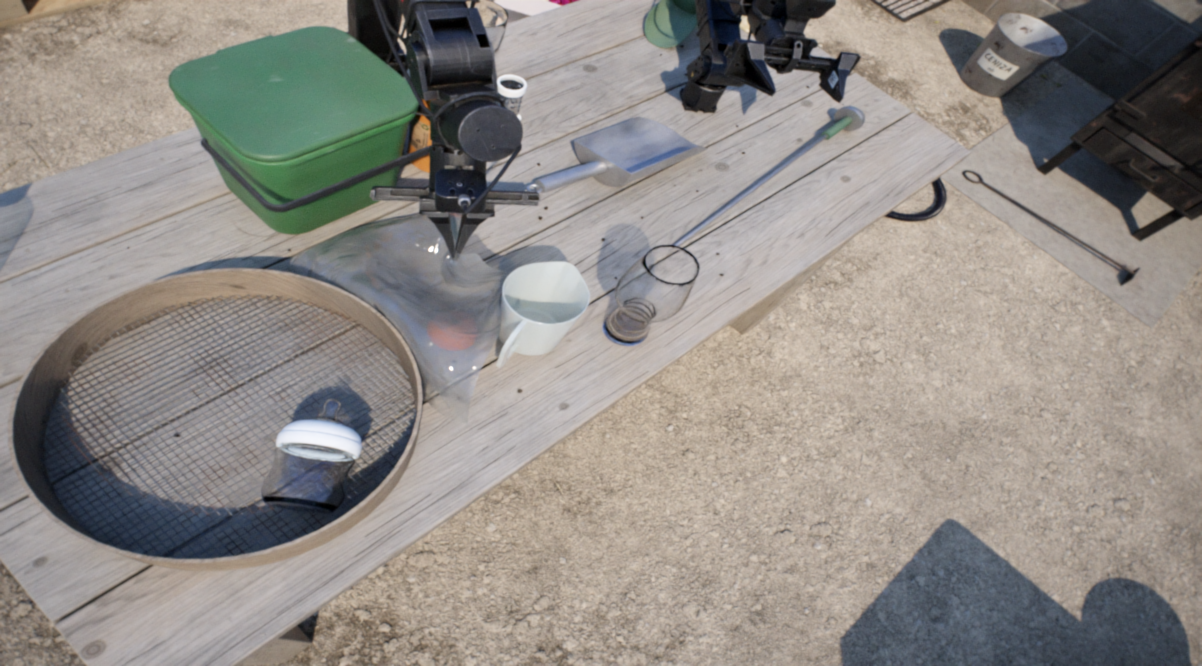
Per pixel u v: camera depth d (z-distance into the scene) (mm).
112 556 706
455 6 698
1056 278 2414
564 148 1130
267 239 932
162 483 752
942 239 2392
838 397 1969
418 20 680
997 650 1685
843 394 1978
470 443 847
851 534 1764
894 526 1800
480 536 1574
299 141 779
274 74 822
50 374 749
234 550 733
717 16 1153
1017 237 2481
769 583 1656
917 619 1684
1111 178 2783
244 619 703
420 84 704
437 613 1474
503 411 878
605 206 1085
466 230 811
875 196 1227
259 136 771
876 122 1337
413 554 1524
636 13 1356
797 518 1756
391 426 838
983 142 2721
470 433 854
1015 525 1876
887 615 1674
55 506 691
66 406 759
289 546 681
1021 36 2850
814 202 1187
